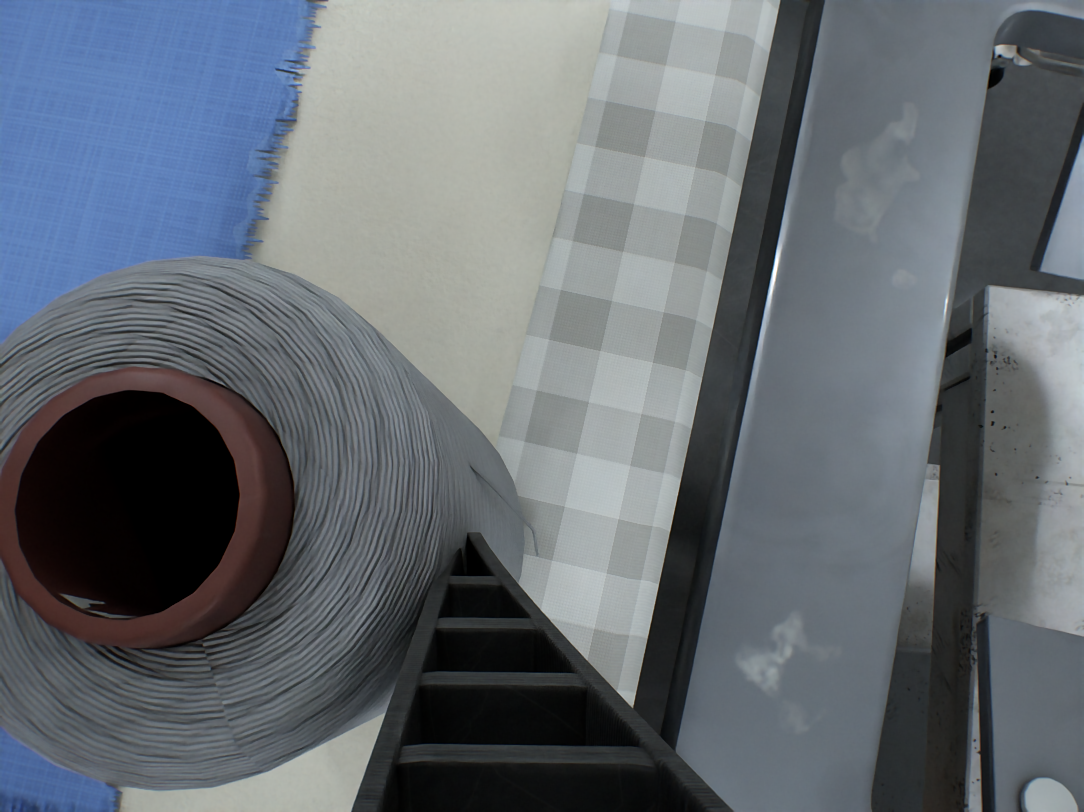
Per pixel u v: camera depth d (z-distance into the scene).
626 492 0.204
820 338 0.222
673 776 0.062
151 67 0.220
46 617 0.086
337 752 0.194
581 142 0.218
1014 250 1.133
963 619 0.415
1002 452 0.416
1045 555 0.408
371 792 0.059
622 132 0.218
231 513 0.154
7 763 0.193
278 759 0.094
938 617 0.448
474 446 0.138
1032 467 0.415
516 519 0.177
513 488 0.186
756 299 0.234
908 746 0.796
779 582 0.212
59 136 0.218
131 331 0.098
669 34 0.222
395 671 0.098
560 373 0.209
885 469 0.216
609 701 0.072
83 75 0.220
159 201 0.214
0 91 0.221
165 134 0.217
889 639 0.209
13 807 0.192
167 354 0.098
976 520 0.413
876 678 0.208
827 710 0.207
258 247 0.214
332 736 0.099
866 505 0.214
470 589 0.098
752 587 0.212
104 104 0.219
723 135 0.217
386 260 0.212
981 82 0.232
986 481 0.414
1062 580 0.406
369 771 0.061
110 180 0.215
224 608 0.088
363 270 0.212
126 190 0.215
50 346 0.098
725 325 1.127
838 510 0.214
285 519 0.093
